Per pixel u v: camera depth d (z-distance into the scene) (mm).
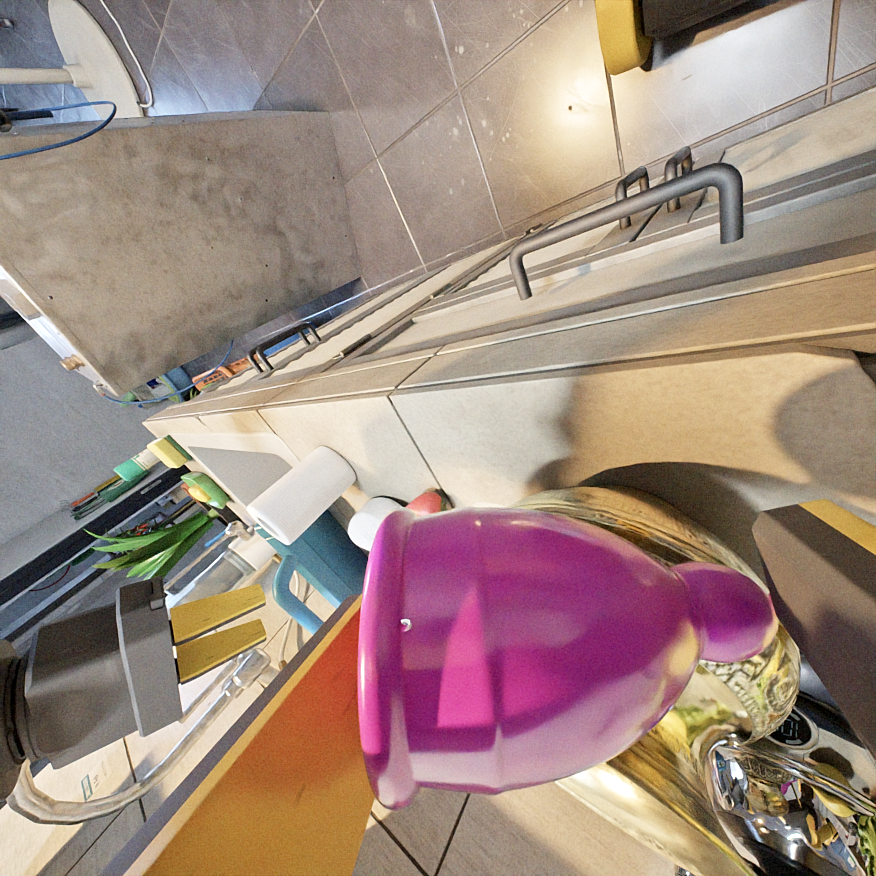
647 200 202
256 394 410
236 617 274
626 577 50
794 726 144
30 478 2634
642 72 635
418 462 238
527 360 162
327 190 1059
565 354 151
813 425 103
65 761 219
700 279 170
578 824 344
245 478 724
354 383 261
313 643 63
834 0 500
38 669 198
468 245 1011
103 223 685
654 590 51
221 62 1049
